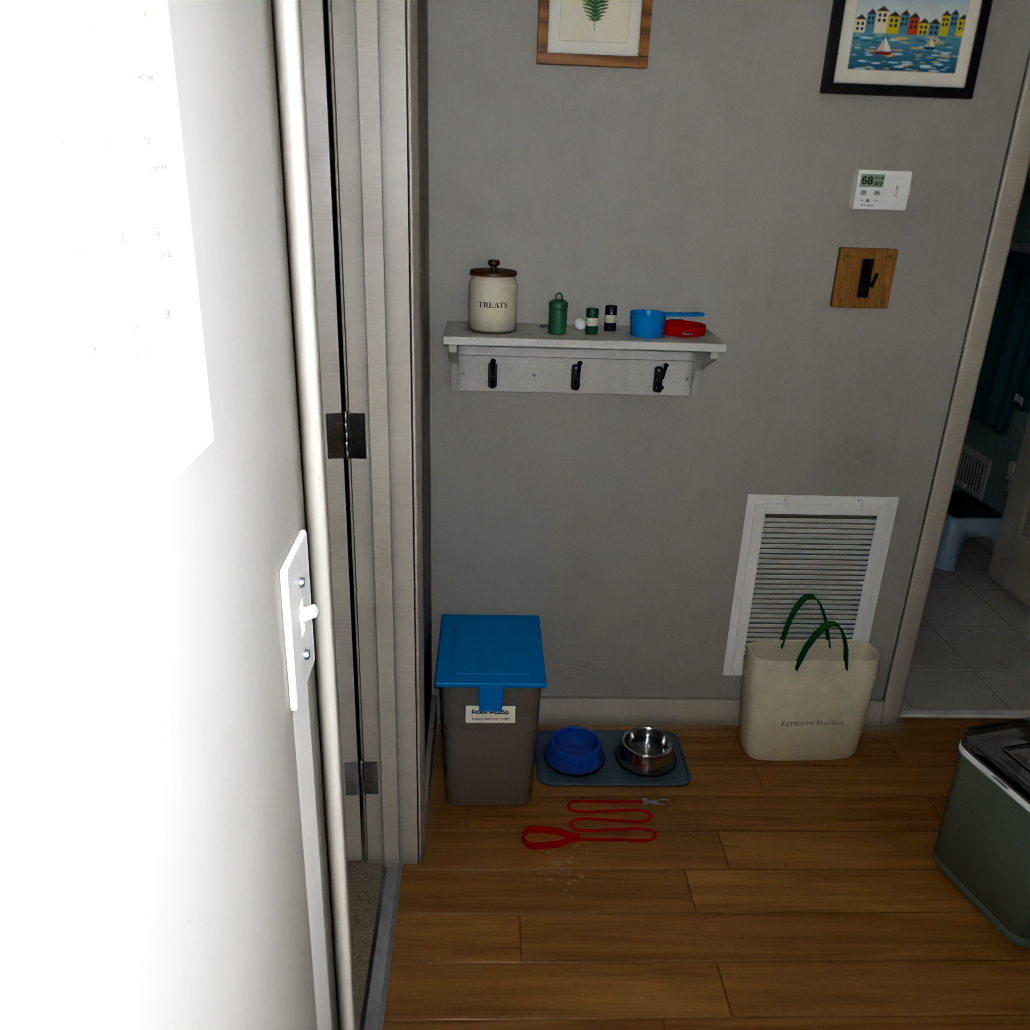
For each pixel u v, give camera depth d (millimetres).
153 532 361
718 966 1811
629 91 1946
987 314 2156
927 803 2302
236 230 473
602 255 2079
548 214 2039
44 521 264
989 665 2963
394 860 2023
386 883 1982
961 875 1976
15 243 246
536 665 2150
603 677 2530
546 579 2402
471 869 2035
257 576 531
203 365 411
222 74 444
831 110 1976
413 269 1538
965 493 3879
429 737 2348
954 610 3330
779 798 2301
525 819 2195
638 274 2099
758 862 2086
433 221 2036
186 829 409
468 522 2329
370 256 1509
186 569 403
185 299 385
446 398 2198
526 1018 1686
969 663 2971
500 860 2064
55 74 267
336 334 1568
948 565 3644
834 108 1975
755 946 1860
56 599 273
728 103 1963
